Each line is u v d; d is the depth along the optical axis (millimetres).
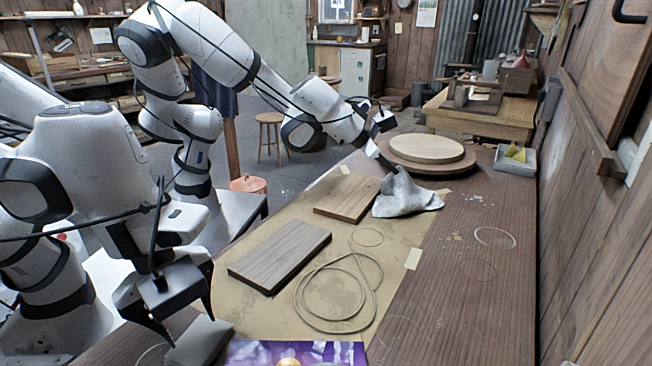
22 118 458
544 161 1091
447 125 1904
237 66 724
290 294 617
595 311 367
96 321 720
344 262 698
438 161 1056
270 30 2053
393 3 5152
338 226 816
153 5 710
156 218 354
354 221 818
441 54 5087
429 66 5276
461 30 4824
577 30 1133
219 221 1154
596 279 390
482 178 1063
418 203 868
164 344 521
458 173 1095
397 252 729
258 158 3278
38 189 351
